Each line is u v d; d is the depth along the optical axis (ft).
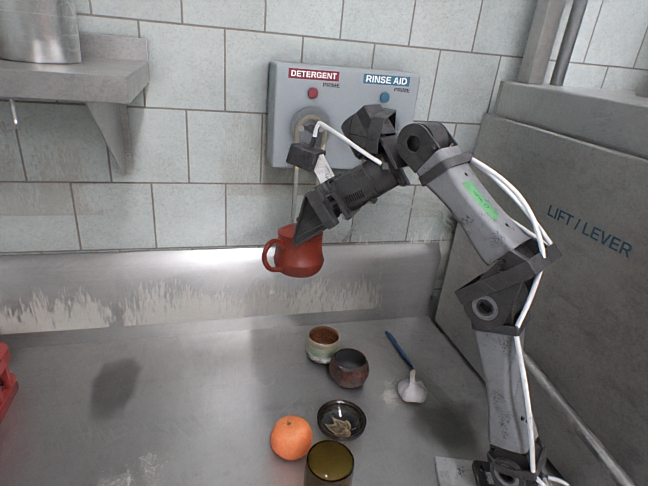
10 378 2.796
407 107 2.999
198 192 3.183
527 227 2.842
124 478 2.396
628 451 2.203
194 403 2.918
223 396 2.996
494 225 1.908
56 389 2.923
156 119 2.903
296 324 3.793
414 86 2.947
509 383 2.062
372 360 3.476
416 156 2.085
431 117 3.379
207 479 2.433
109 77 1.874
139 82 2.306
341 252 3.644
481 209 1.937
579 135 2.541
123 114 2.826
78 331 3.315
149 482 2.388
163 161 3.029
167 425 2.739
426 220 3.779
